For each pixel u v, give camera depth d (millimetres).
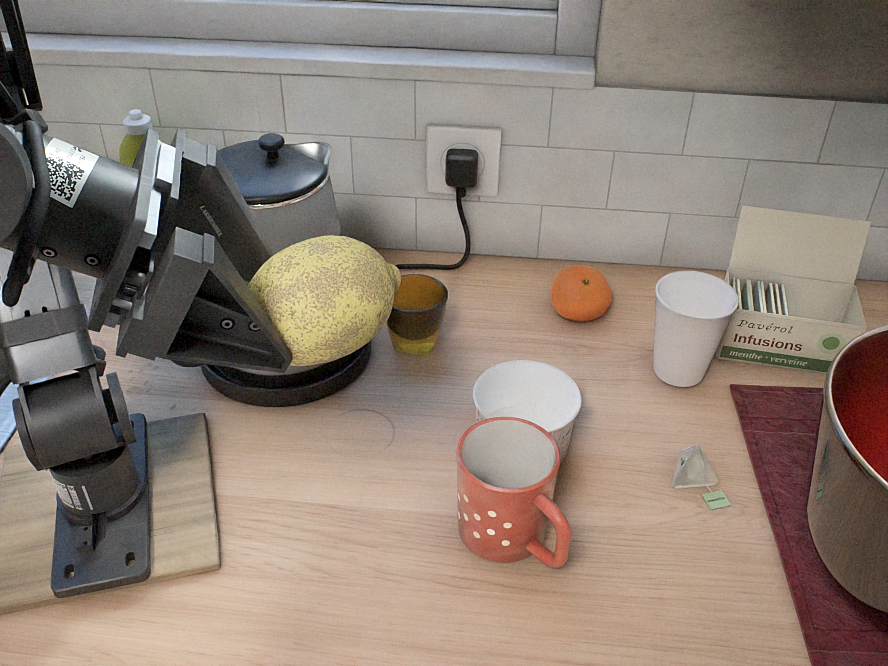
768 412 851
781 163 956
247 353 482
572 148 970
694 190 988
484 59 935
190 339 465
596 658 645
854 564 589
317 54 940
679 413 854
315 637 656
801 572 702
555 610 678
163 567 692
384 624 666
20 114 422
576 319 953
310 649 648
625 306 992
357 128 980
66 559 684
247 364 476
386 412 851
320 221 785
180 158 472
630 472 792
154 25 971
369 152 998
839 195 973
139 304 436
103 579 670
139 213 412
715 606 682
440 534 735
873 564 570
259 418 842
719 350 913
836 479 581
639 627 666
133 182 441
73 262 438
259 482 777
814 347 884
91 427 638
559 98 935
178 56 943
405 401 863
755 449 811
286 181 759
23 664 633
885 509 537
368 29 952
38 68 970
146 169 445
